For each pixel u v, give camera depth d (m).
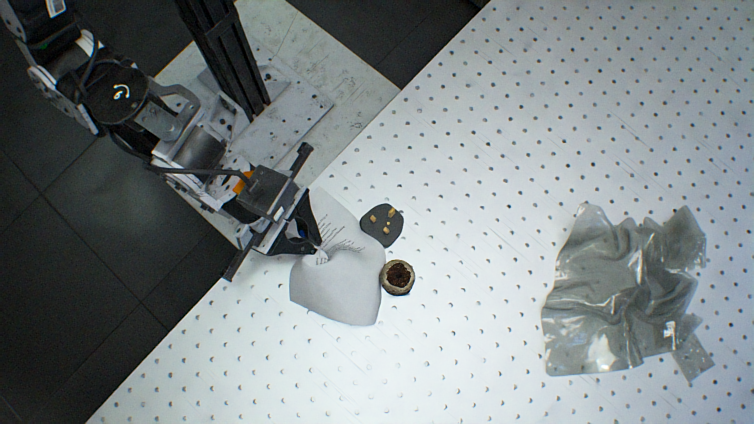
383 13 1.761
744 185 0.791
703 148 0.805
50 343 1.504
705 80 0.833
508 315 0.744
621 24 0.854
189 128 0.543
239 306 0.745
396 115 0.813
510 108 0.817
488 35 0.846
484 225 0.774
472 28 0.849
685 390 0.720
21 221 1.589
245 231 0.627
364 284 0.712
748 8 0.867
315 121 1.149
